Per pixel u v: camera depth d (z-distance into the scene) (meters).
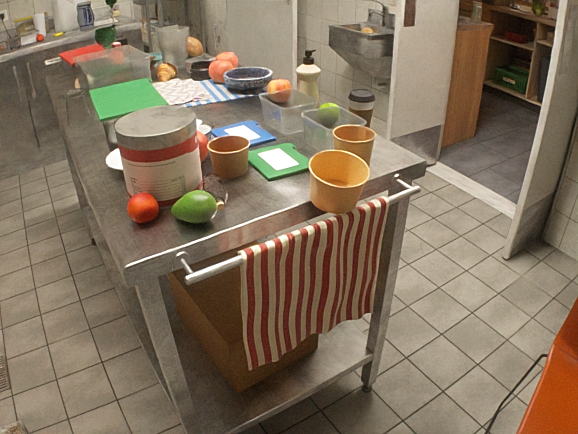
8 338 1.642
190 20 5.411
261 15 3.482
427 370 1.574
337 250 0.856
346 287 0.948
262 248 0.759
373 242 0.927
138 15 7.194
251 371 1.226
